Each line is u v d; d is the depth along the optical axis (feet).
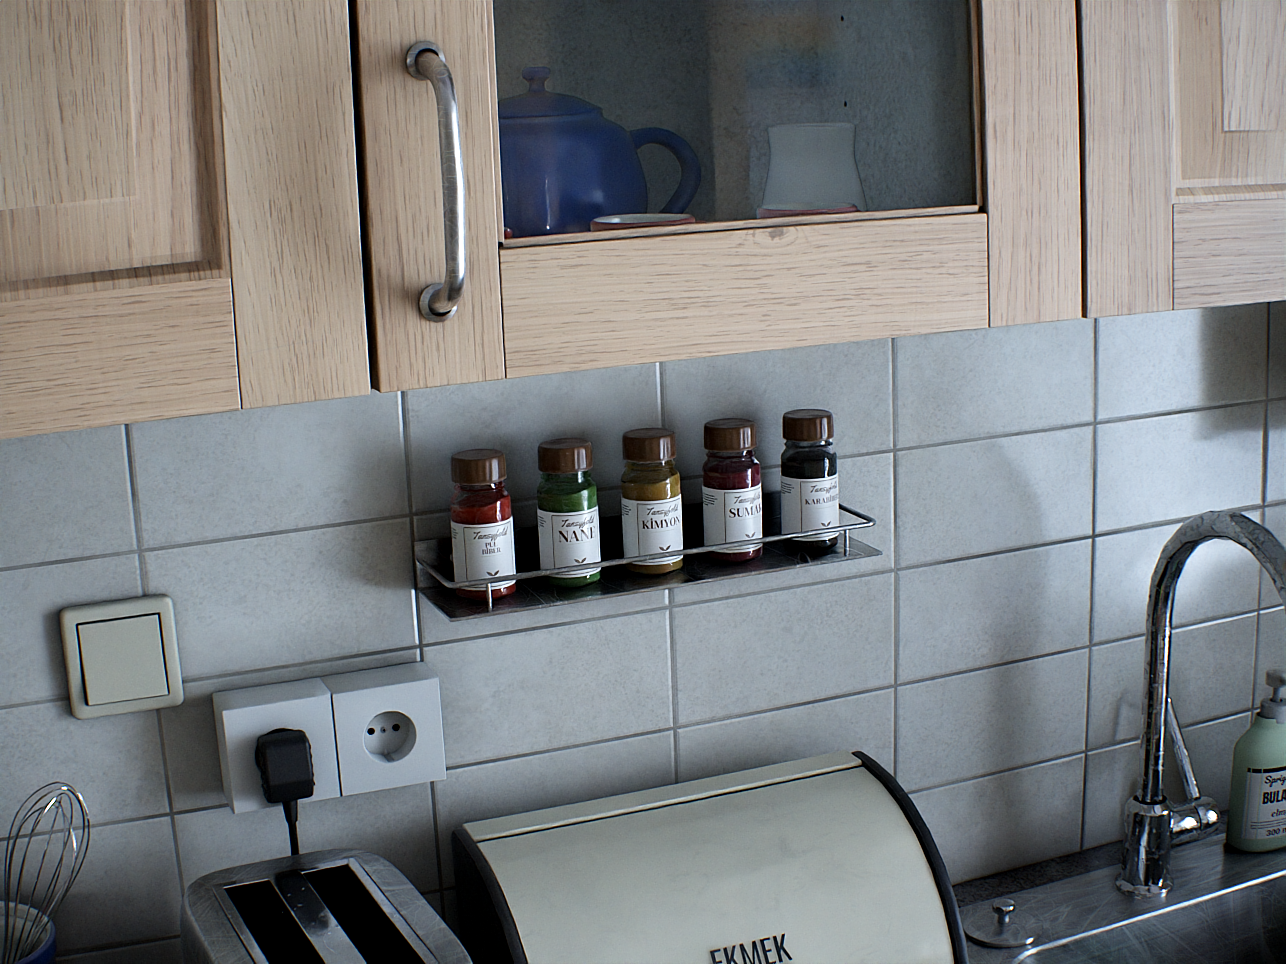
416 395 4.356
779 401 4.712
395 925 3.794
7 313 2.931
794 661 4.882
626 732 4.740
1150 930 4.945
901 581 4.956
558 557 4.358
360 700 4.298
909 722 5.060
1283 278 3.893
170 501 4.187
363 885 3.994
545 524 4.358
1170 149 3.711
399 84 3.099
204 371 3.076
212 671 4.303
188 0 2.962
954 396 4.904
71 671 4.142
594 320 3.318
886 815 4.545
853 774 4.702
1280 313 5.281
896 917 4.367
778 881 4.353
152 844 4.329
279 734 4.212
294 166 3.062
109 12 2.896
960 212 3.566
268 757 4.163
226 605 4.285
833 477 4.578
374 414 4.327
